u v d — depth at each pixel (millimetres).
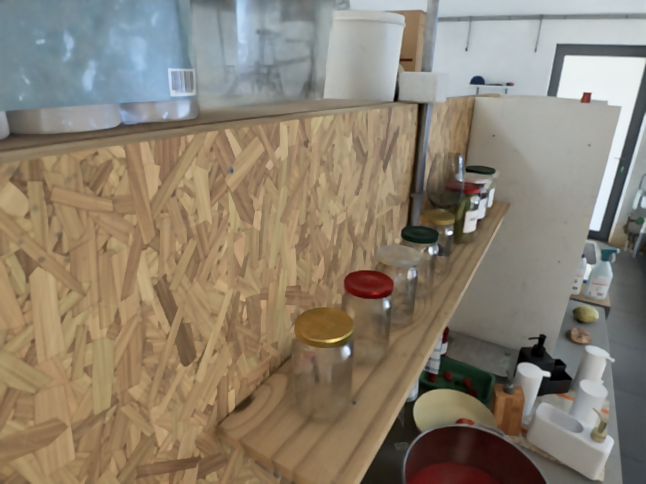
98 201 288
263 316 507
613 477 1019
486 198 1071
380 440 459
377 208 767
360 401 507
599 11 4097
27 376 268
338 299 699
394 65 1123
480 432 908
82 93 342
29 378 270
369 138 669
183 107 441
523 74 4801
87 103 348
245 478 554
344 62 1076
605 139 1165
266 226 473
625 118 4581
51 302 273
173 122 435
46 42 309
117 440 347
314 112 580
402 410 999
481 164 1370
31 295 260
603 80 4573
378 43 1056
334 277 666
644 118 4442
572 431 1079
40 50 307
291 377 545
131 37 369
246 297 468
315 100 865
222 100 814
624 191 4705
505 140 1307
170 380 389
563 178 1256
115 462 350
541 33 4570
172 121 438
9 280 247
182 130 374
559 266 1346
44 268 264
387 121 720
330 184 586
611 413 1226
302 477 409
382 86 1116
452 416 1198
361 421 477
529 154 1284
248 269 460
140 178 314
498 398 1111
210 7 2967
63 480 308
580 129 1190
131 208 313
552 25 4490
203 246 390
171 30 405
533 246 1369
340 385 533
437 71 5292
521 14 4566
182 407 412
